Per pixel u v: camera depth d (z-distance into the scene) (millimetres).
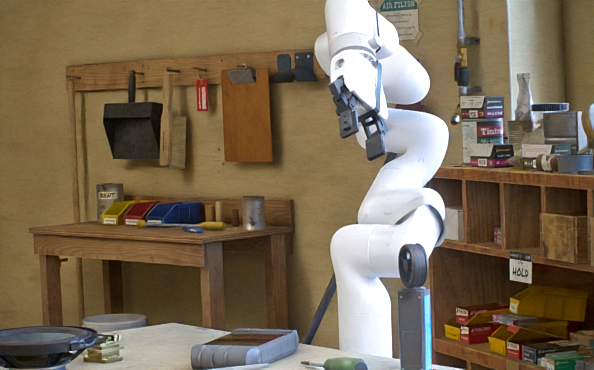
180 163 5362
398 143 2885
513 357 3754
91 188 5817
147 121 5489
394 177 2827
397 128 2878
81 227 5349
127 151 5549
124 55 5626
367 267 2692
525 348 3695
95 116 5769
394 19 4715
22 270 6171
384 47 2570
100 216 5545
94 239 5174
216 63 5258
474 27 4508
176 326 3044
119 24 5634
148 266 5617
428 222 2712
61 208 5958
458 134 4580
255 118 5101
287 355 2655
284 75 4964
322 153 4971
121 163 5682
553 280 4097
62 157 5930
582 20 4552
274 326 5040
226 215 5276
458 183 4128
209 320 4831
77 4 5799
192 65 5343
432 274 4112
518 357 3728
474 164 3939
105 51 5701
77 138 5855
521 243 3750
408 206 2733
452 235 4046
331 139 4939
